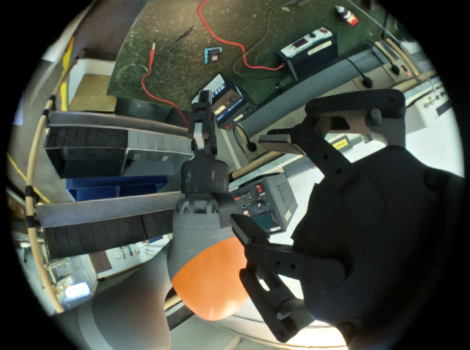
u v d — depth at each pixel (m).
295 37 0.227
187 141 0.761
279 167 0.353
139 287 0.130
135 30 0.103
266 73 0.374
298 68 0.295
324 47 0.210
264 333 0.761
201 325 1.357
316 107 0.062
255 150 0.539
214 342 0.880
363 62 0.265
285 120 0.457
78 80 0.275
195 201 0.163
